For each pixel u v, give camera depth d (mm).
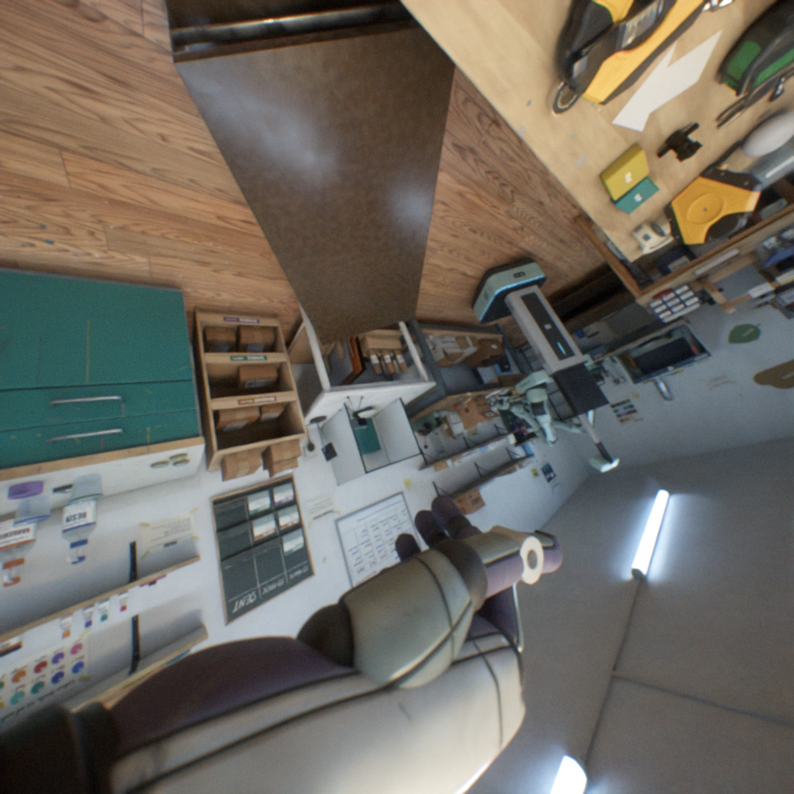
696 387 3467
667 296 1892
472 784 1002
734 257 1597
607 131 483
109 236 1121
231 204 1171
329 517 1876
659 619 1379
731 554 1624
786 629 1116
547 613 1716
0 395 891
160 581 1312
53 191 940
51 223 1017
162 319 1277
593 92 367
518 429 3322
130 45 732
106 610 1108
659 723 972
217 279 1484
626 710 1048
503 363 4338
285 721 51
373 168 808
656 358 3594
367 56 591
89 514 1170
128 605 1226
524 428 3781
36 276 1088
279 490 1753
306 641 69
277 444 1517
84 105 796
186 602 1327
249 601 1443
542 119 423
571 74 348
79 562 1121
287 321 2015
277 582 1545
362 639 67
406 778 55
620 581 1752
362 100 656
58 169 896
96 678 1097
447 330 2713
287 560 1618
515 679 81
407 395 2164
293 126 655
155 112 857
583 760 937
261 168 710
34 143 829
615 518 2624
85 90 773
